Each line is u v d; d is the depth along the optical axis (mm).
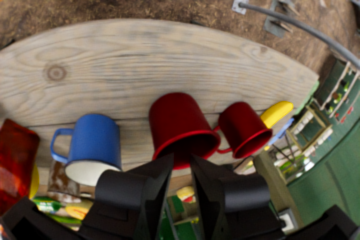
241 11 759
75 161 119
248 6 645
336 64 1507
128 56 142
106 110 184
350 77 1244
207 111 252
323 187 377
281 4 729
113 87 163
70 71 125
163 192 84
